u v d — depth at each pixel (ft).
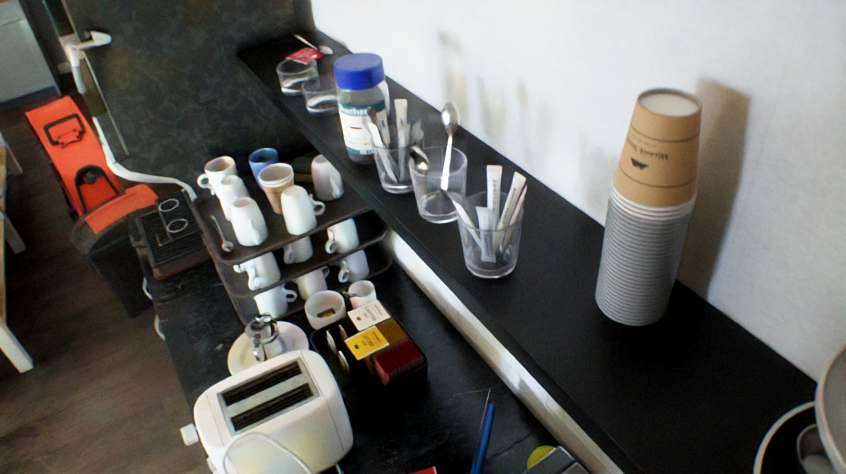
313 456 3.491
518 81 2.642
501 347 3.910
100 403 7.746
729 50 1.662
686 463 1.665
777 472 1.428
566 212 2.606
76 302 9.352
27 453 7.192
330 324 4.368
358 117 2.857
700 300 2.143
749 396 1.812
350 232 4.652
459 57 2.996
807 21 1.426
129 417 7.541
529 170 2.853
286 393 3.421
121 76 4.107
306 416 3.286
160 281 5.196
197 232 5.174
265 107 4.824
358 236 4.882
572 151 2.506
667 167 1.679
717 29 1.668
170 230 5.220
